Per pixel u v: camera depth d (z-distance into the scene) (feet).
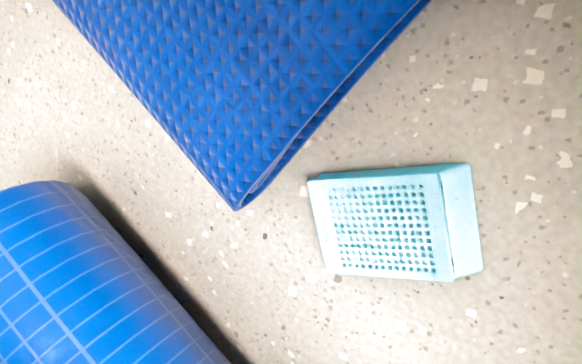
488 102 0.334
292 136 0.379
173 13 0.405
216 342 0.591
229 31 0.381
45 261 0.460
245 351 0.567
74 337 0.437
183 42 0.409
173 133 0.446
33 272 0.451
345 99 0.390
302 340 0.510
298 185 0.445
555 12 0.296
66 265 0.466
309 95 0.359
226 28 0.382
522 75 0.318
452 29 0.331
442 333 0.417
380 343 0.456
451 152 0.359
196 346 0.496
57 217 0.495
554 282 0.352
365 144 0.395
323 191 0.405
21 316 0.436
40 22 0.562
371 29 0.318
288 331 0.517
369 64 0.360
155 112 0.449
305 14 0.341
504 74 0.323
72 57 0.553
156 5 0.411
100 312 0.455
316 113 0.398
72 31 0.538
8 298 0.439
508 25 0.312
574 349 0.361
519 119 0.327
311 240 0.458
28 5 0.563
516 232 0.354
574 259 0.339
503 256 0.365
